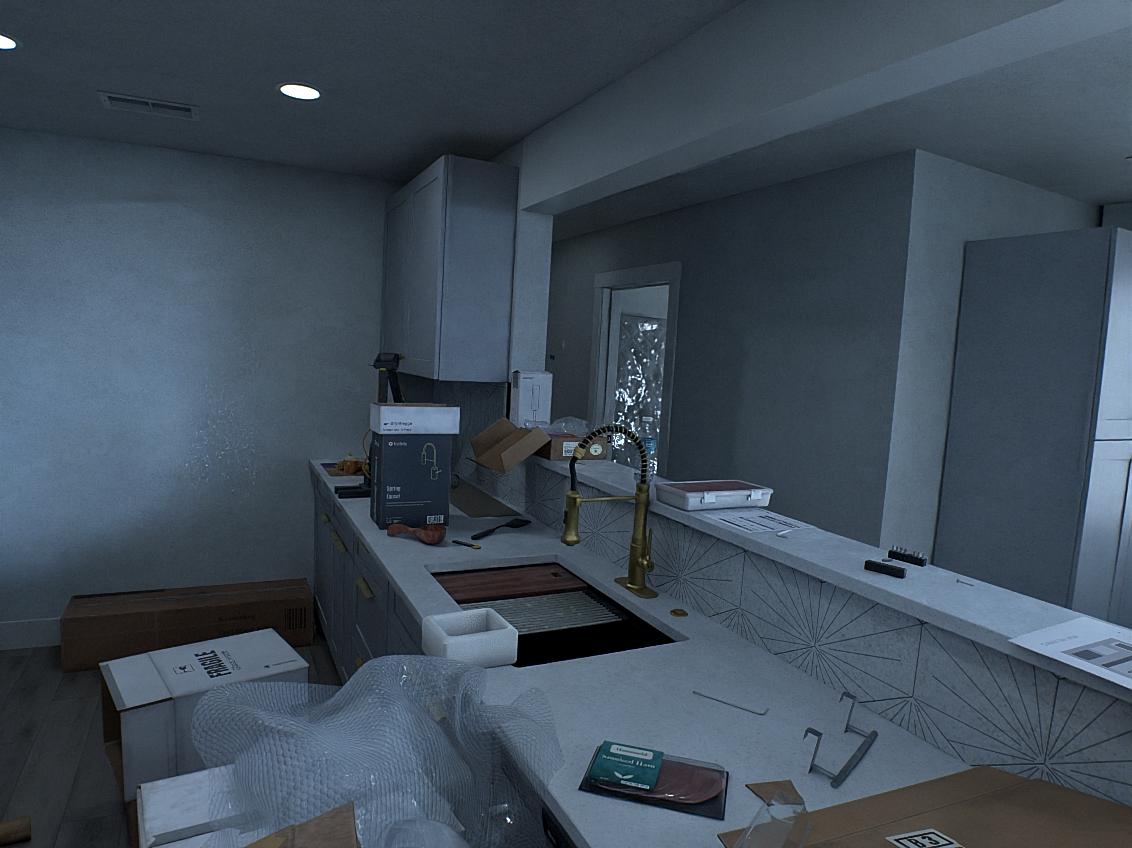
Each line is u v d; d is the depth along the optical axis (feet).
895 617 4.182
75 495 10.777
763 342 11.396
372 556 7.233
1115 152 8.257
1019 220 9.983
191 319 11.264
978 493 9.228
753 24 5.402
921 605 3.898
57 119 9.419
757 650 5.187
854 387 9.736
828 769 3.654
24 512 10.481
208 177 11.138
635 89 6.969
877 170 9.380
